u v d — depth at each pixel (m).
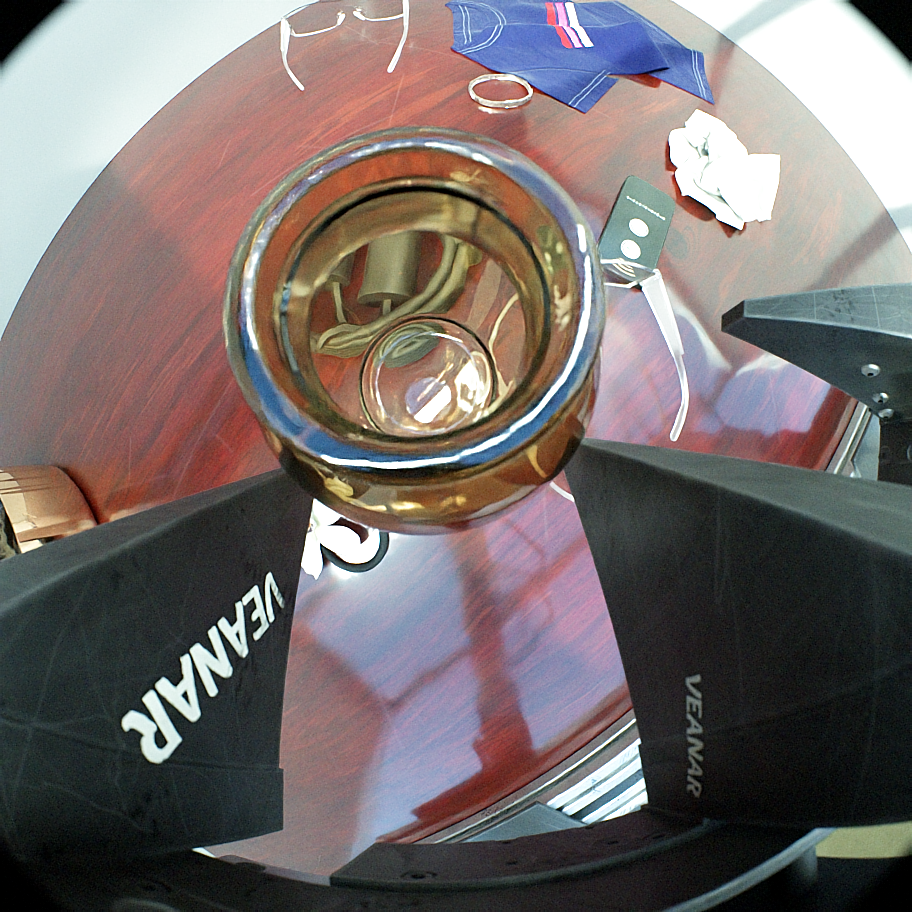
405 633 0.286
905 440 0.068
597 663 0.288
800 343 0.069
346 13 0.254
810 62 0.173
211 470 0.281
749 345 0.275
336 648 0.287
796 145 0.260
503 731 0.291
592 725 0.291
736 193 0.239
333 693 0.289
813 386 0.277
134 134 0.260
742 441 0.279
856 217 0.264
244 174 0.268
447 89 0.264
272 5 0.218
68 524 0.237
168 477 0.281
